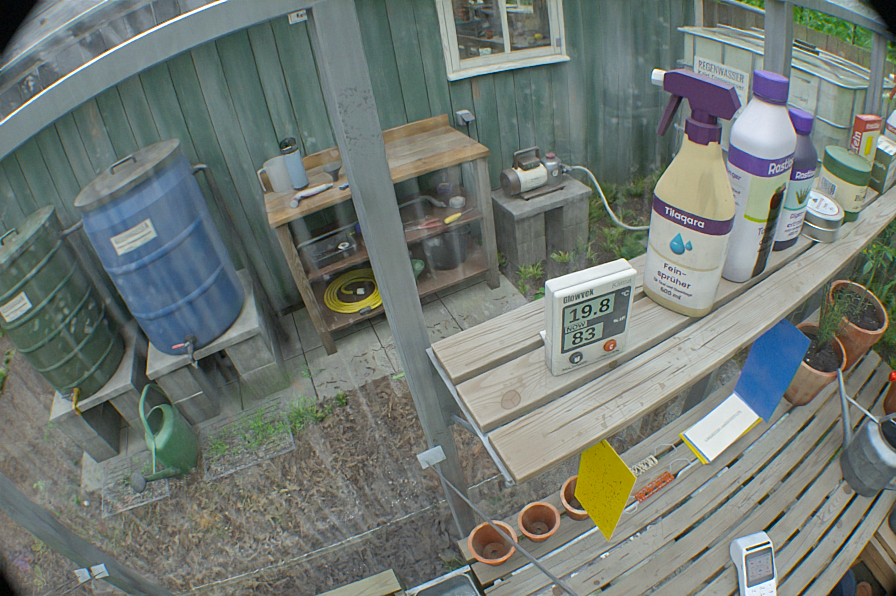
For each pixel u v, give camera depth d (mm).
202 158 2029
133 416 1976
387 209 407
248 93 1946
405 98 2322
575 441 396
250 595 1489
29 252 1329
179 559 1601
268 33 1803
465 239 2553
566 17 2349
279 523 1743
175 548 1642
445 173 2618
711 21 2597
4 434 2214
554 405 429
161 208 1538
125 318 2286
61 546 451
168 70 1677
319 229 2479
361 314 2400
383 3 1940
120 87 1593
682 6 2553
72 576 1458
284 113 2093
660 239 456
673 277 467
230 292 1997
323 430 2101
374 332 2556
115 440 2086
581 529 852
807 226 555
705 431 950
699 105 351
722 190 383
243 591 1502
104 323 1840
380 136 363
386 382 2275
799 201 493
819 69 1969
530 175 2528
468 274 2559
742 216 455
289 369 2420
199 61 1728
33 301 1393
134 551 1617
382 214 408
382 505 1780
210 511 1797
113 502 1824
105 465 2002
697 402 1067
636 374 440
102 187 1445
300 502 1821
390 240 427
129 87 1619
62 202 1734
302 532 1711
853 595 909
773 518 757
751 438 918
